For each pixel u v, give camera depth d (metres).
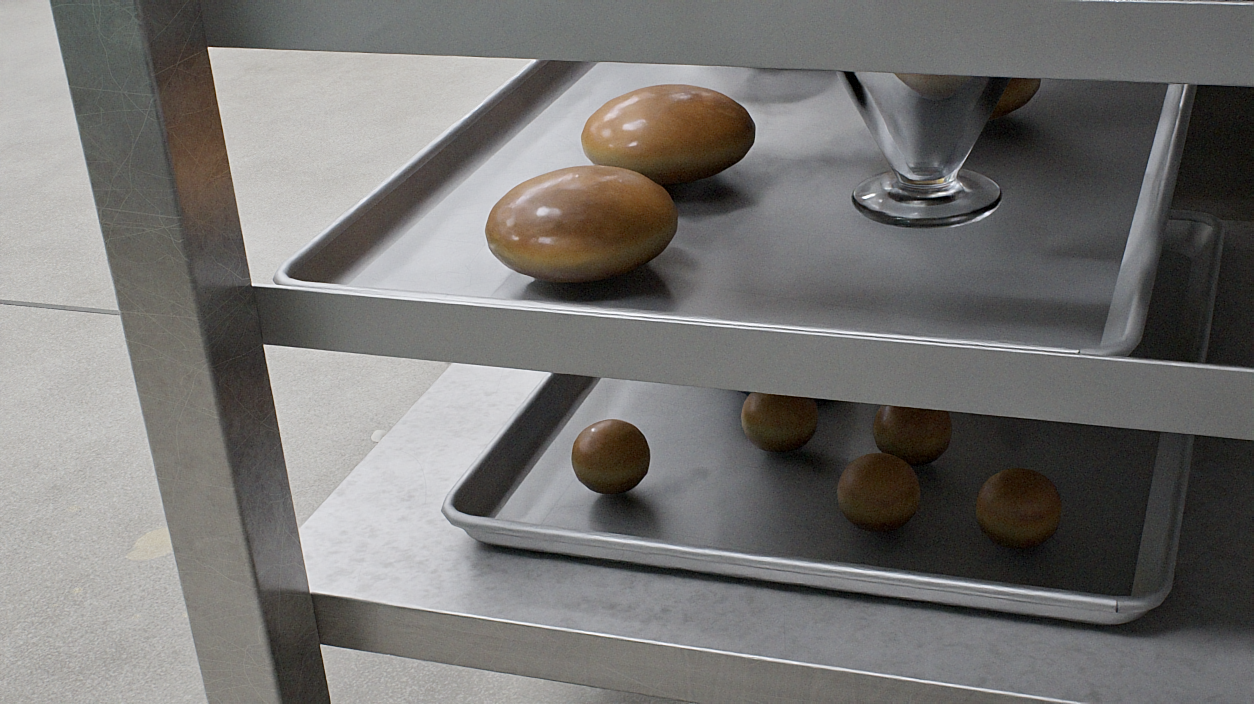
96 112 0.681
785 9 0.616
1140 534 0.806
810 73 1.014
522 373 0.993
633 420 0.933
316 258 0.787
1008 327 0.712
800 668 0.741
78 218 1.806
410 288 0.785
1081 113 0.926
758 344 0.678
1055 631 0.748
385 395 1.414
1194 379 0.627
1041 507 0.781
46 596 1.188
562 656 0.780
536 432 0.917
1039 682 0.718
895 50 0.610
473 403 0.965
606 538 0.797
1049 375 0.645
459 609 0.792
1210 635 0.738
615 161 0.846
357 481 0.899
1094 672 0.721
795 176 0.874
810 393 0.680
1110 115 0.920
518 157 0.924
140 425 1.396
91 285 1.650
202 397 0.727
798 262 0.782
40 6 2.572
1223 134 1.798
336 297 0.732
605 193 0.761
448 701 1.057
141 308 0.717
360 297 0.728
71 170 1.936
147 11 0.659
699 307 0.748
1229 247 1.078
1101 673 0.720
